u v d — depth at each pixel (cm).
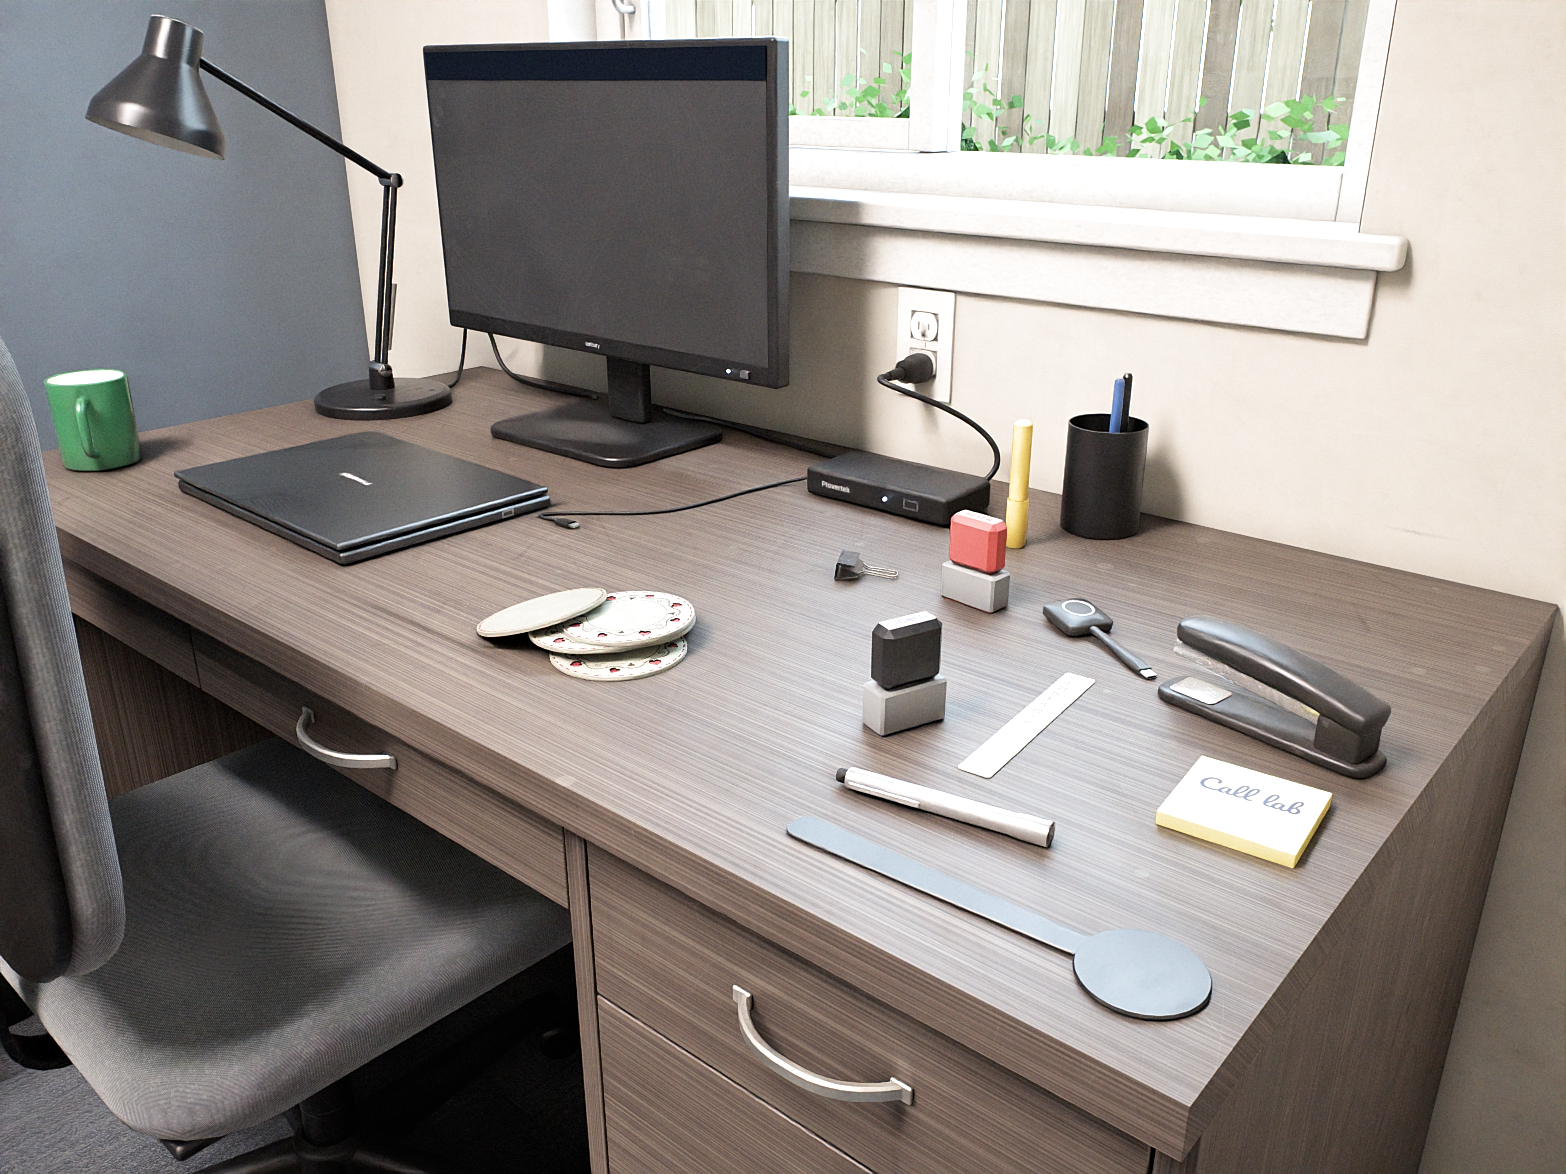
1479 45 93.8
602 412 154.0
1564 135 92.0
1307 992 63.6
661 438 142.9
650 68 125.6
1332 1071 74.4
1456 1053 117.7
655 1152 84.1
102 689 145.7
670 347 135.2
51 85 160.2
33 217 162.2
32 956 83.8
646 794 74.0
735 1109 76.5
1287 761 77.7
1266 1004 57.5
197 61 134.7
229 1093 91.1
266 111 181.7
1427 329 101.6
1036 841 68.6
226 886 109.6
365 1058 98.7
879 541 114.6
